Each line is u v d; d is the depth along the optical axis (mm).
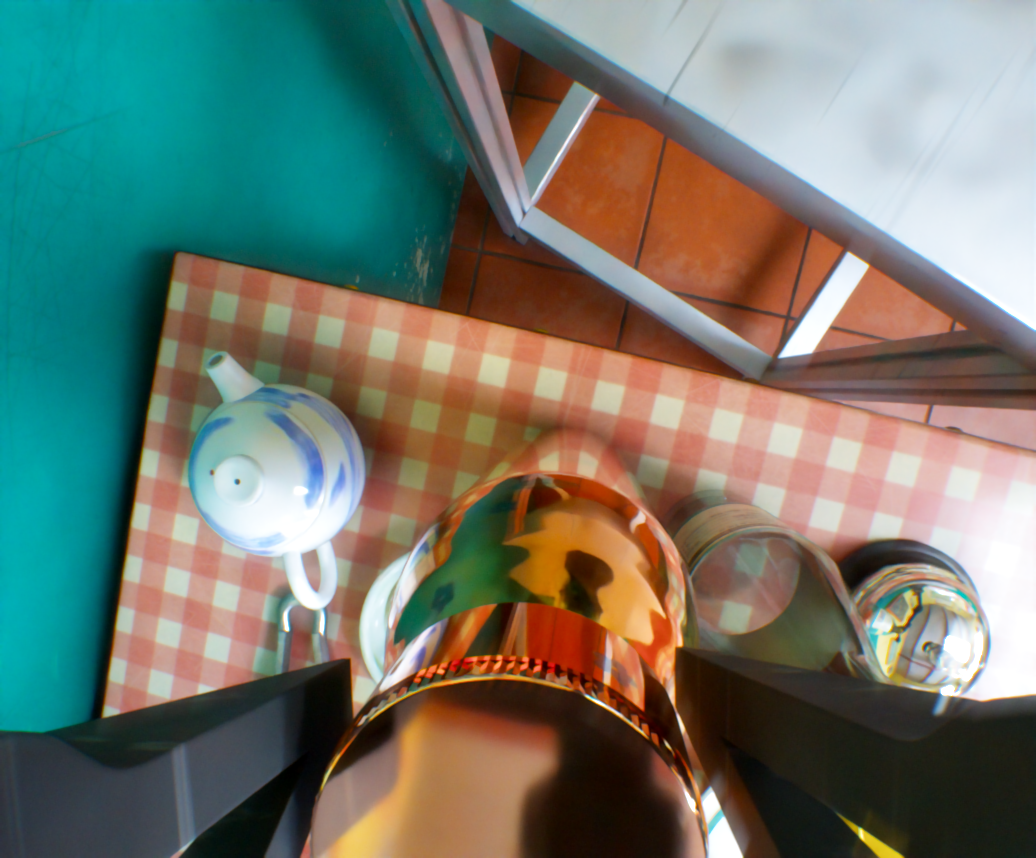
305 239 573
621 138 1044
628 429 344
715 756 93
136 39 332
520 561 119
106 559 406
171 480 375
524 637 88
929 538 333
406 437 357
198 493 302
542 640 87
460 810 80
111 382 375
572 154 1054
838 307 902
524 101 1054
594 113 1044
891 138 304
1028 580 329
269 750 79
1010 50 294
